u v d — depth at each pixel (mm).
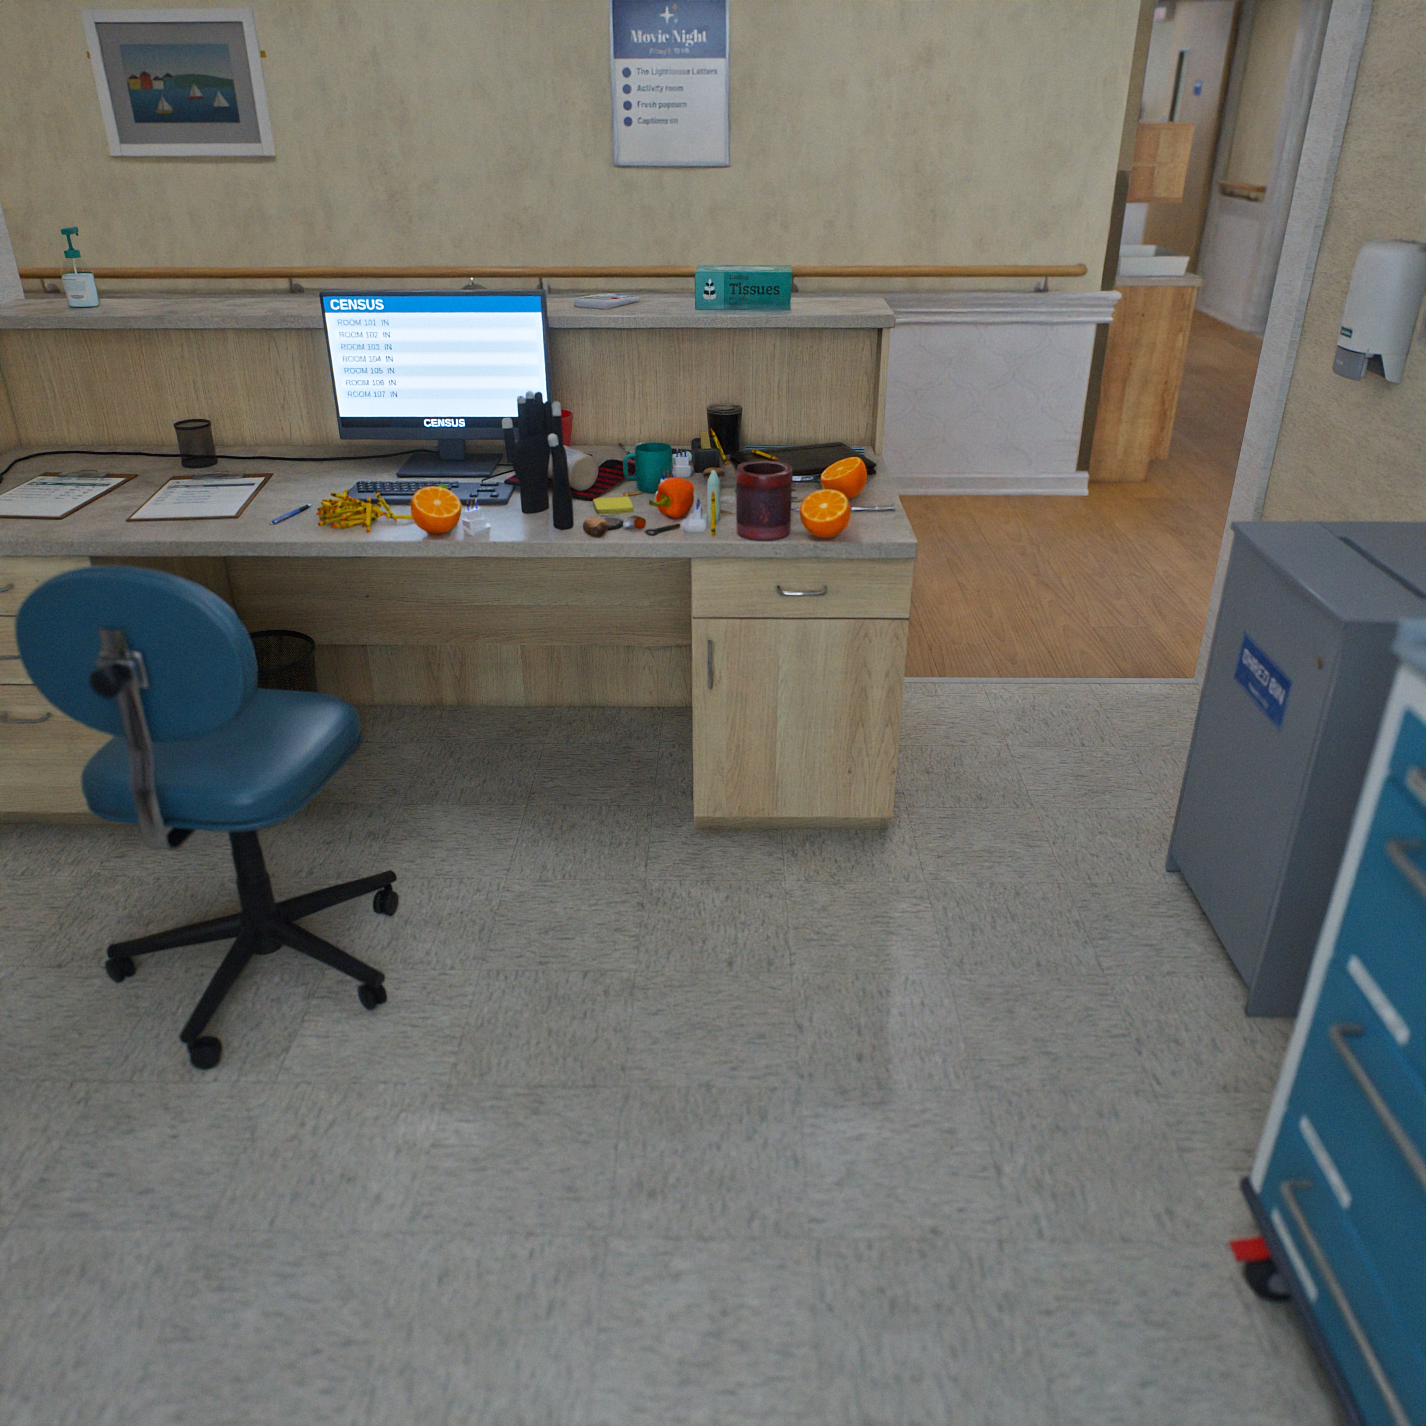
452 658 3297
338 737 2145
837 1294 1726
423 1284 1743
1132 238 10711
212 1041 2125
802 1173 1918
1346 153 2694
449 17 4313
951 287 4707
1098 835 2775
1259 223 8106
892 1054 2152
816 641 2499
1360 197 2634
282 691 2276
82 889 2605
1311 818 2032
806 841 2758
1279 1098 1624
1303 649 2022
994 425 4950
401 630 3186
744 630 2490
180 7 4314
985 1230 1821
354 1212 1855
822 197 4565
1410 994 1315
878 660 2516
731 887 2601
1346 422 2689
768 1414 1571
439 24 4324
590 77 4393
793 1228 1826
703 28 4311
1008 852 2715
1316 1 7418
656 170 4533
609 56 4361
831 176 4531
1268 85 8032
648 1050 2163
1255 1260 1686
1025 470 5035
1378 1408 1375
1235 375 7111
